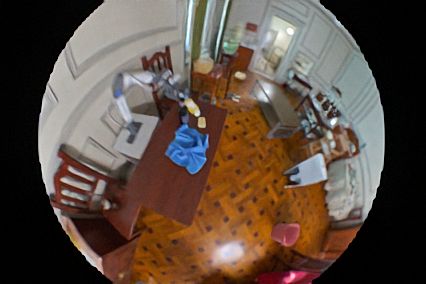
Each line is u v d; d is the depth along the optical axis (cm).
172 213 43.5
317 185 136.1
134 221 53.5
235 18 175.5
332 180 108.2
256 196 121.0
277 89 189.1
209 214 104.1
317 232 80.0
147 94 103.1
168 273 48.2
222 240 88.0
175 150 58.5
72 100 20.8
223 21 140.5
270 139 171.6
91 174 41.7
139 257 52.3
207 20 136.5
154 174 52.0
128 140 63.4
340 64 103.5
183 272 54.1
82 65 17.2
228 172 133.5
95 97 40.0
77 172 30.8
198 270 59.4
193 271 57.4
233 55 127.5
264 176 136.5
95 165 52.5
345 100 133.7
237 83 246.7
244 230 96.4
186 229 90.7
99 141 55.4
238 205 113.2
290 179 138.2
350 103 111.9
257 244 85.0
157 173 52.6
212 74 116.4
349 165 80.2
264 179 134.3
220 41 190.0
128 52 49.7
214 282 47.0
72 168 26.3
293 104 259.8
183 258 68.0
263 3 97.1
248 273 56.2
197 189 52.2
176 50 111.4
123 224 48.1
